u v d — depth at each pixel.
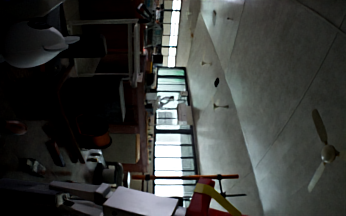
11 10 0.258
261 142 4.691
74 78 0.599
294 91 3.504
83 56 0.520
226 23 7.298
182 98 12.583
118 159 4.428
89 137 0.722
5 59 0.300
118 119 0.655
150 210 0.271
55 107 0.571
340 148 2.401
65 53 0.506
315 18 2.795
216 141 7.228
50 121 0.541
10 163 0.357
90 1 3.023
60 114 0.576
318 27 2.762
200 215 0.225
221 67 7.994
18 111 0.392
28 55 0.298
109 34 3.500
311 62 3.017
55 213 0.520
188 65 12.500
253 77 5.206
